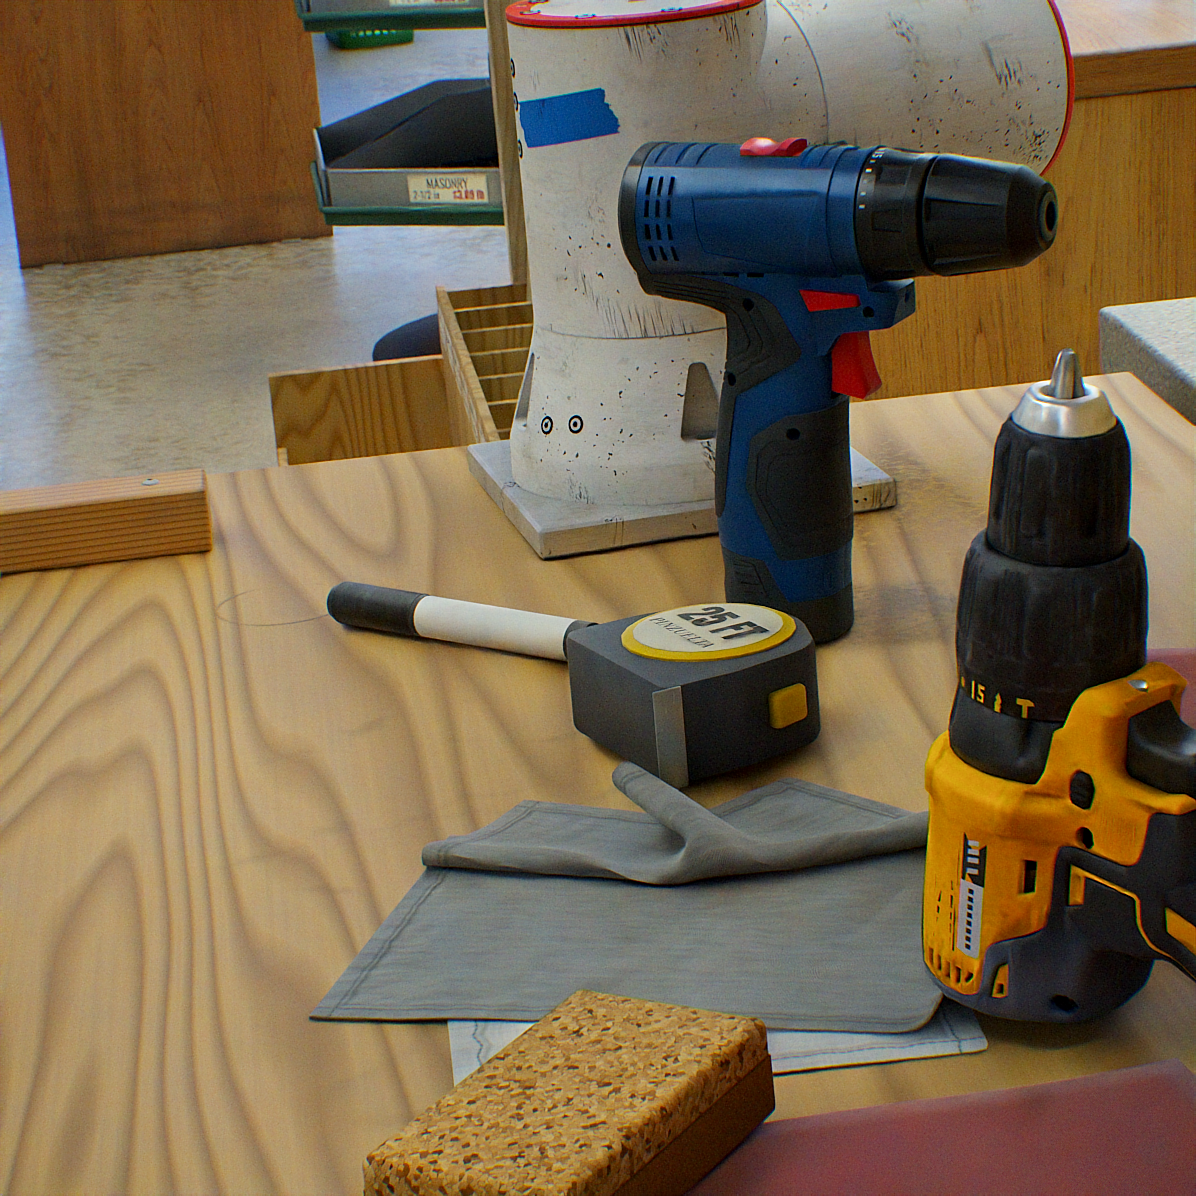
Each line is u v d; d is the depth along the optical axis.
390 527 1.541
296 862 1.147
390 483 1.616
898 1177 0.888
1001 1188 0.878
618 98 1.448
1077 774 0.920
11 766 1.267
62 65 6.915
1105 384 1.683
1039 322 2.793
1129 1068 0.939
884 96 1.505
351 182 5.545
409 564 1.481
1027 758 0.929
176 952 1.080
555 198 1.478
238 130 6.996
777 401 1.293
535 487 1.517
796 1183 0.890
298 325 6.257
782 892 1.079
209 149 7.000
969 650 0.931
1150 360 1.750
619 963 1.035
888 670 1.289
